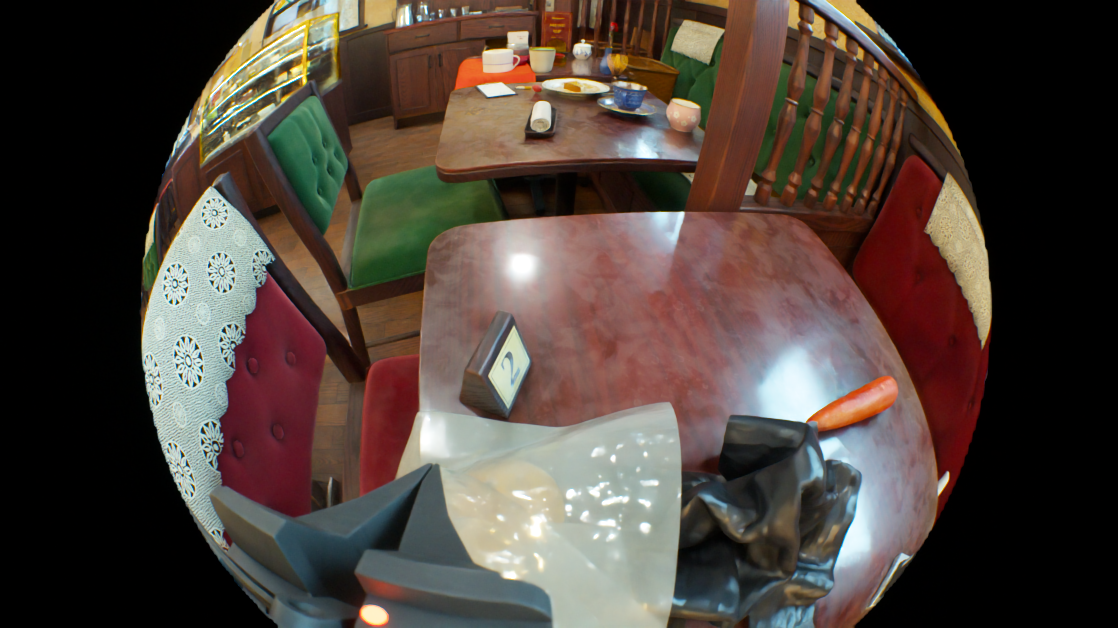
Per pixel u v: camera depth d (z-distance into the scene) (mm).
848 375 322
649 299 380
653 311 369
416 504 81
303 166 586
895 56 296
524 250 420
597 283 391
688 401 303
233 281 283
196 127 899
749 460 223
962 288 347
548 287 383
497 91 871
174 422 126
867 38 266
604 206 1635
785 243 476
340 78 1529
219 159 1109
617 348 337
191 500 100
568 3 1266
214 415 206
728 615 133
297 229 598
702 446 275
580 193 1712
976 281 279
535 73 1067
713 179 531
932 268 464
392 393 537
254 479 240
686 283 400
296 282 441
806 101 780
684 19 1384
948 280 407
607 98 811
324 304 1174
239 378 267
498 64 1046
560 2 1256
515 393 294
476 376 245
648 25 1761
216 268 252
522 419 286
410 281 822
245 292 296
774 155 529
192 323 197
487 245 423
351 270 802
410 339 1104
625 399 302
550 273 397
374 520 70
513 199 1648
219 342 244
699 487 201
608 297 378
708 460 266
